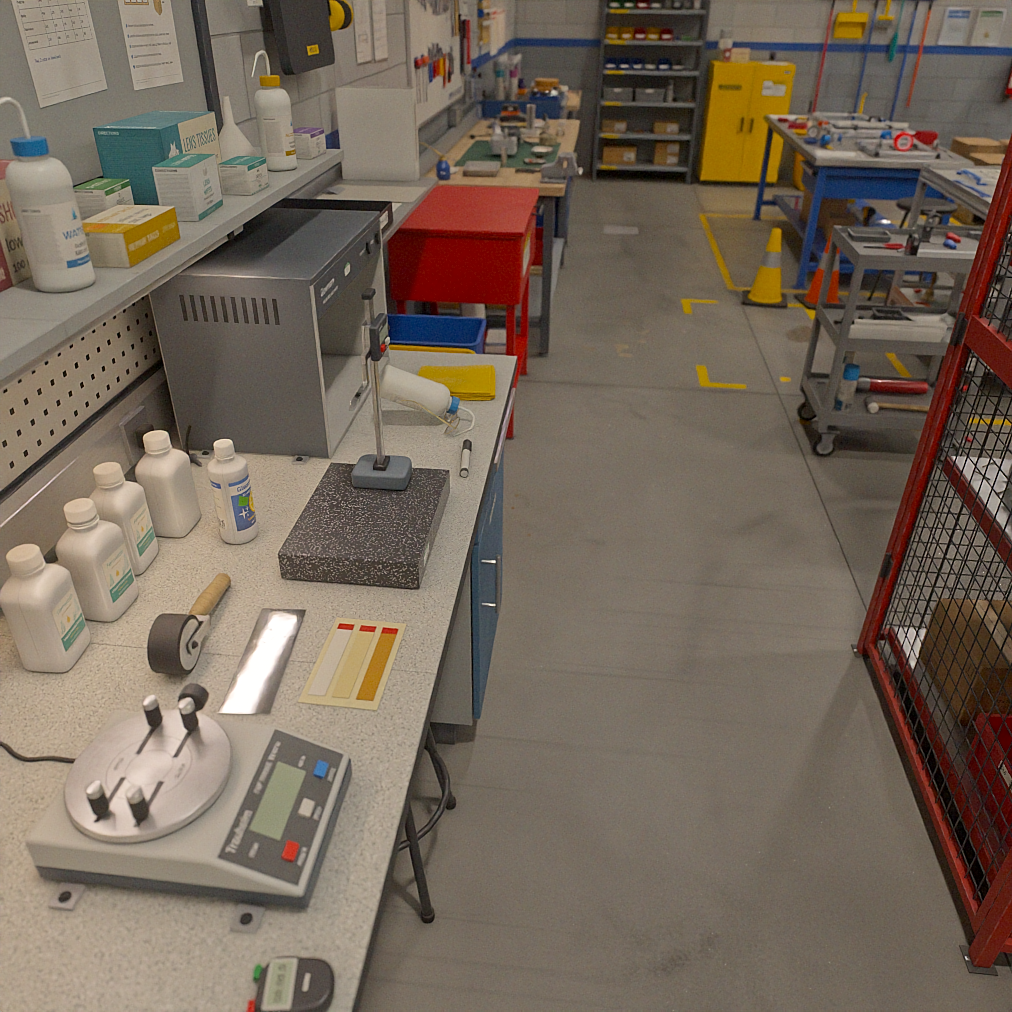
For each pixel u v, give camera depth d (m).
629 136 8.416
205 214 1.386
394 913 1.825
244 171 1.508
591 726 2.293
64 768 1.034
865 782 2.136
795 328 4.985
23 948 0.840
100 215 1.194
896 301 4.813
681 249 6.465
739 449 3.673
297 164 1.799
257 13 2.222
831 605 2.749
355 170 2.954
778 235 5.180
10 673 1.176
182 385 1.660
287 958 0.815
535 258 5.238
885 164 5.152
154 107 1.683
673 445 3.700
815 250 5.668
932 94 8.245
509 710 2.342
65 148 1.411
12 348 0.885
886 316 3.532
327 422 1.673
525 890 1.875
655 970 1.723
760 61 8.267
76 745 1.066
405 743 1.074
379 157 2.921
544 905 1.844
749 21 8.100
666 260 6.201
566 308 5.259
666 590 2.812
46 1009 0.790
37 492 1.317
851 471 3.513
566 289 5.588
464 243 3.287
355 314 2.102
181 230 1.312
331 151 1.942
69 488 1.396
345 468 1.573
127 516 1.315
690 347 4.707
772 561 2.958
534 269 5.176
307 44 2.361
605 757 2.201
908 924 1.810
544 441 3.723
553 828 2.014
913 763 2.106
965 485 2.042
